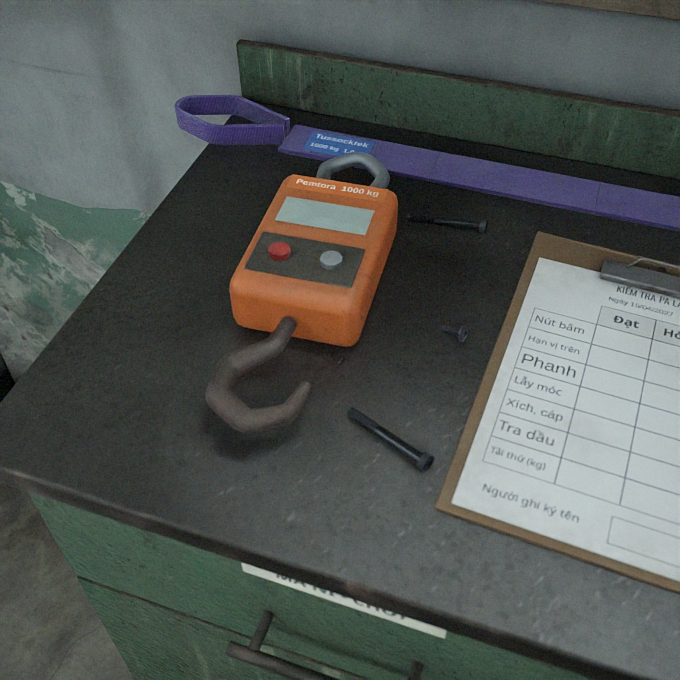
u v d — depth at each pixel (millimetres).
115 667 1328
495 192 785
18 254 1328
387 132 865
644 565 517
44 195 1196
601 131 791
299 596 611
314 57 841
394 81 829
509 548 530
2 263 1363
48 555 1467
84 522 653
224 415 569
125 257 732
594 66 774
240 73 887
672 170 795
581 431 589
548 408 604
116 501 558
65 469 577
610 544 527
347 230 668
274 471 573
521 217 765
